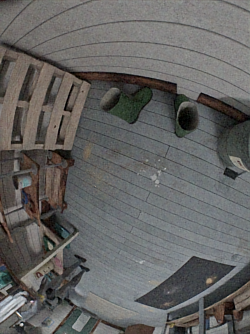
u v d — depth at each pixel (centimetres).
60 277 92.8
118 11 18.4
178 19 16.6
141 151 85.6
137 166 88.1
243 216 64.6
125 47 38.7
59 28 26.3
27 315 31.2
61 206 109.7
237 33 11.2
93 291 150.9
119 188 95.5
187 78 47.8
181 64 38.8
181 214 82.1
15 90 44.7
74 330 137.3
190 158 75.2
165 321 89.7
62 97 74.0
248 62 17.7
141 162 86.7
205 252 78.2
